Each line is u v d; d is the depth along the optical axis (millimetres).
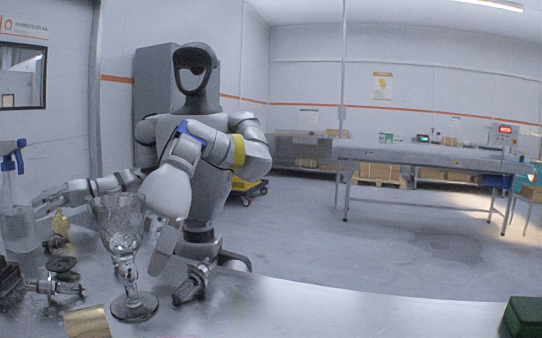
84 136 2128
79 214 2132
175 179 427
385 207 3761
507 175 2549
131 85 2453
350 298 385
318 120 5971
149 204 390
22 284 331
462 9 3733
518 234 2621
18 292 309
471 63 4732
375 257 2301
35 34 1499
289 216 3340
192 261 483
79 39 1899
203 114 707
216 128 698
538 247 2224
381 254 2355
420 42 4998
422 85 5160
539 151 4511
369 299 381
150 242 1596
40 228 549
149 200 391
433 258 2232
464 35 4659
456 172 4956
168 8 2749
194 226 774
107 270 421
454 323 307
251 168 556
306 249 2466
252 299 382
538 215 3252
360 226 3041
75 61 1912
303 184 5070
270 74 6106
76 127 2035
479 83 4754
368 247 2503
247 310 356
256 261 2223
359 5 4400
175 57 667
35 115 1648
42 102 1703
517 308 269
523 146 4635
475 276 1869
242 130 656
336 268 2128
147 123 727
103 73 2108
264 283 425
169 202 407
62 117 1888
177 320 324
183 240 787
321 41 5629
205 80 687
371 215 3418
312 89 5886
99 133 2162
